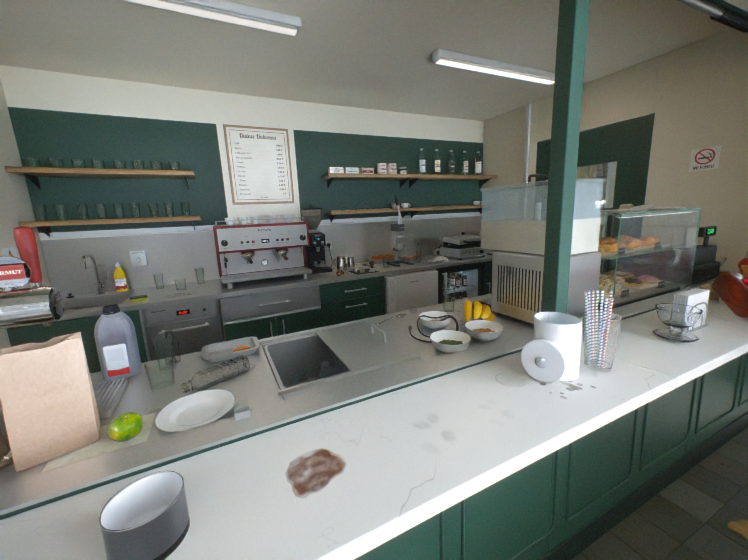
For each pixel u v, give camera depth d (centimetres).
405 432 67.0
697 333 110.5
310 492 53.7
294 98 291.9
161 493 51.2
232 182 283.0
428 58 227.1
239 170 284.0
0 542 48.5
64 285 243.8
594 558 134.2
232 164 281.0
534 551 122.3
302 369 137.0
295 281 262.7
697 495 161.1
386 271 289.5
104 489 56.6
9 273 69.0
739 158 214.1
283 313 256.7
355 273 283.4
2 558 46.2
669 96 240.9
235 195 285.4
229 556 44.4
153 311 219.6
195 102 264.3
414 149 358.9
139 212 258.2
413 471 57.0
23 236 76.0
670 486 166.3
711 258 203.3
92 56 208.0
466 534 103.8
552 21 190.0
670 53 238.1
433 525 96.6
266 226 252.0
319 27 184.3
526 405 74.4
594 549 137.6
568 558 132.7
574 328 81.7
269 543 45.8
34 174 220.2
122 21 173.2
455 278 344.2
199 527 48.7
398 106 326.1
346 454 61.6
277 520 49.1
